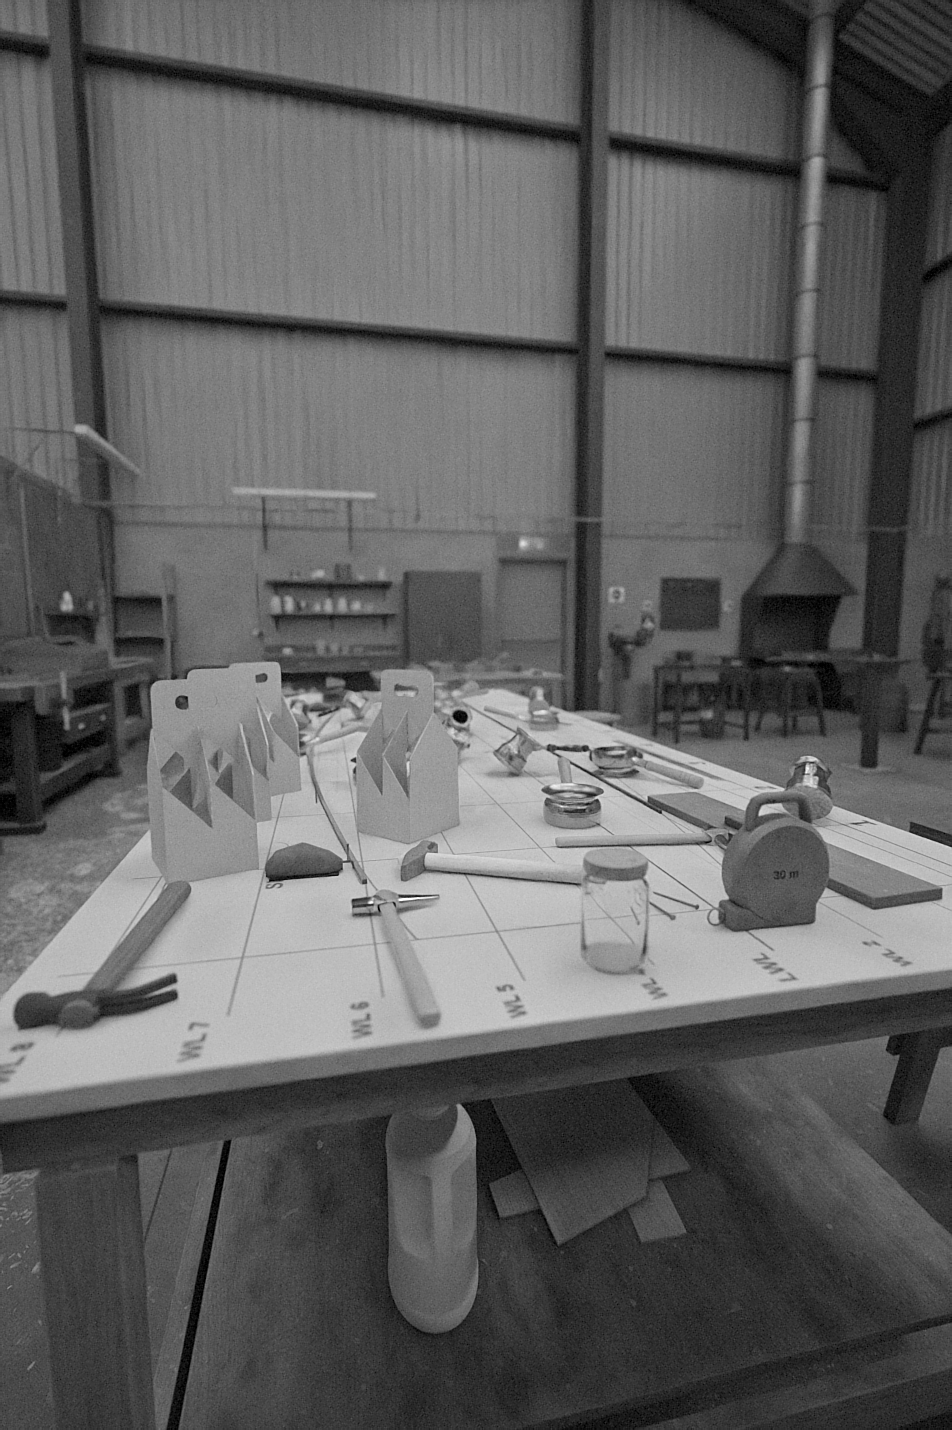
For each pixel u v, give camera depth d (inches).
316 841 47.69
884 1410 36.17
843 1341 37.63
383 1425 33.70
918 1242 43.60
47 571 238.44
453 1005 26.97
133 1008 26.34
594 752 68.75
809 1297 40.05
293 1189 47.87
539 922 34.51
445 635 330.41
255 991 28.06
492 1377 35.84
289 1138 52.65
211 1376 35.93
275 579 319.46
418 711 48.96
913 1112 64.07
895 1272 41.59
